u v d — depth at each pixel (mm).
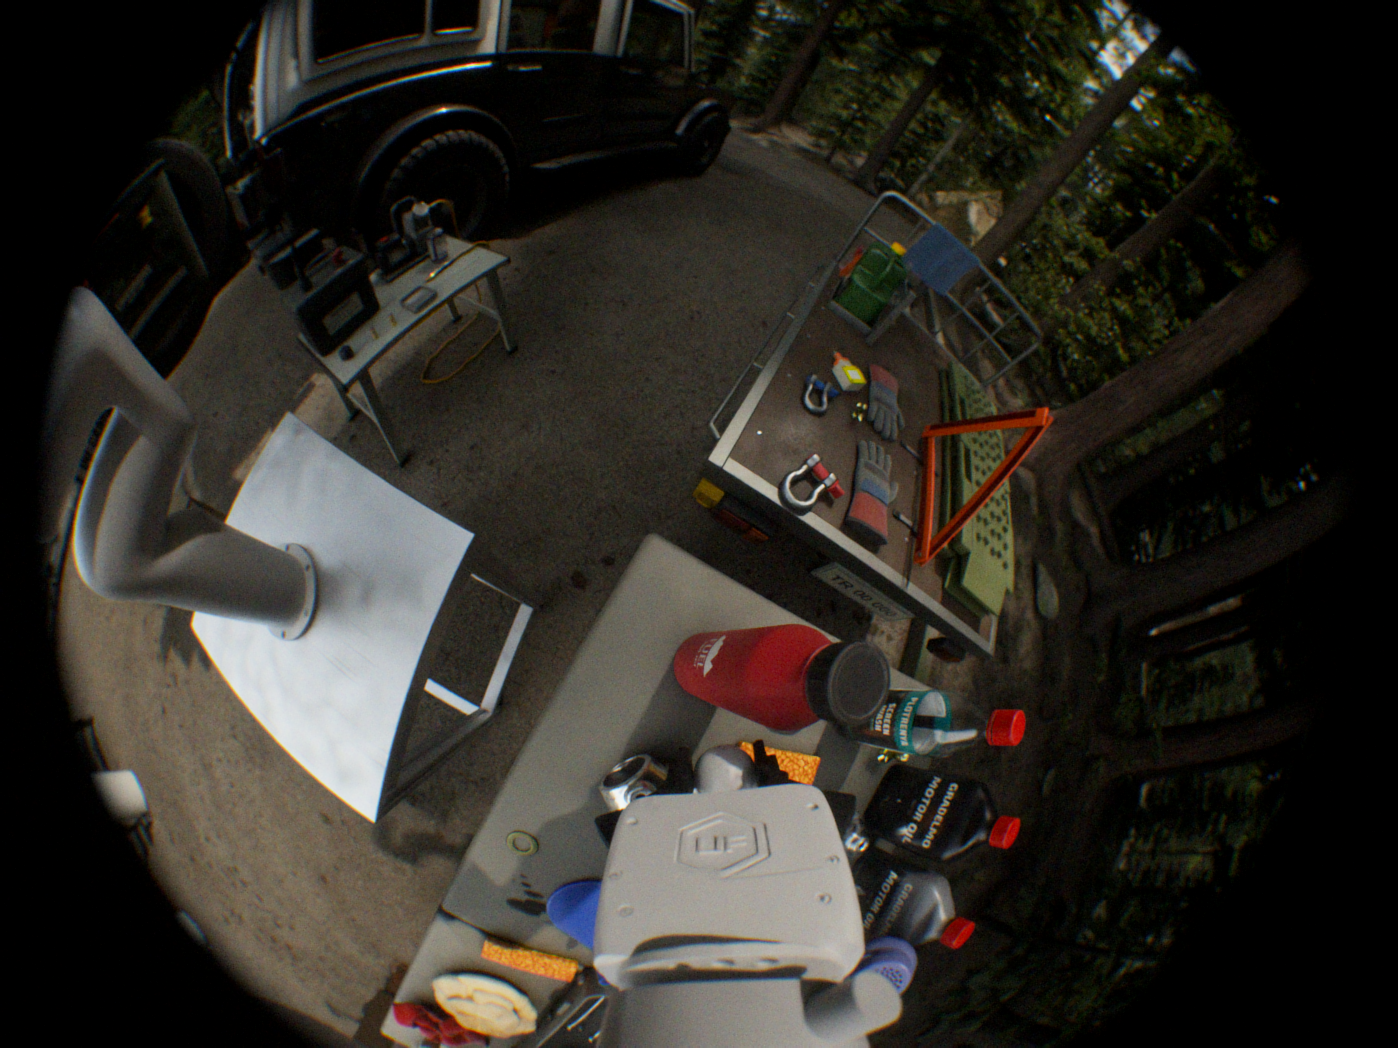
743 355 1659
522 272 1460
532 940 164
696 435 1392
